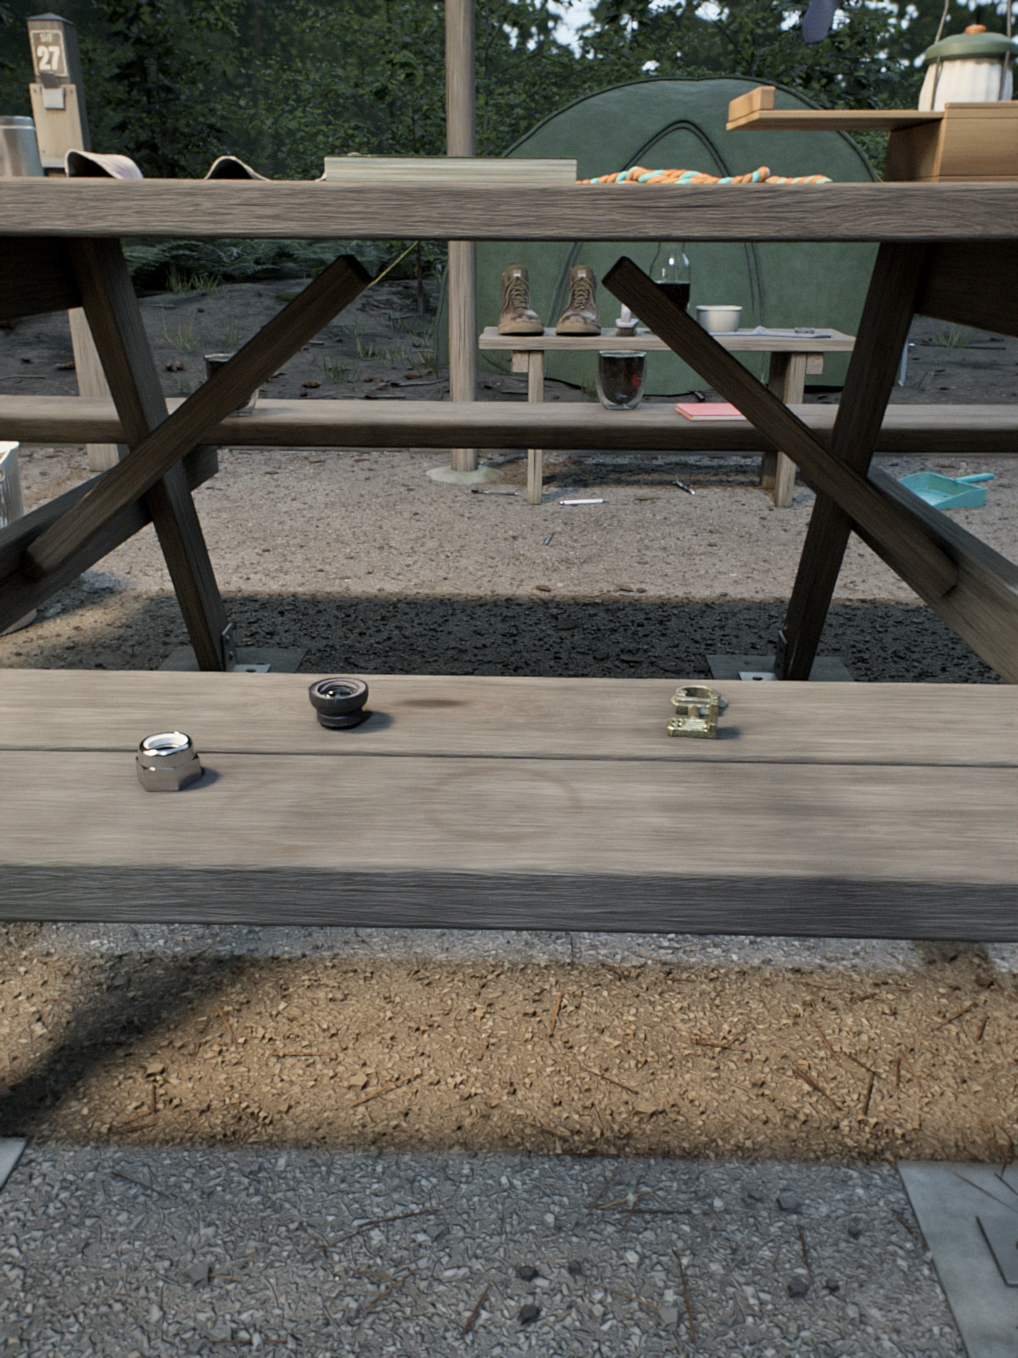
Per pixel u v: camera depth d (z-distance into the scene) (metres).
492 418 1.813
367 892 0.550
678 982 1.177
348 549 2.746
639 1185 0.930
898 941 1.248
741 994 1.160
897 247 1.347
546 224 0.802
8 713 0.710
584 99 5.740
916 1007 1.144
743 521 3.025
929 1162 0.951
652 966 1.202
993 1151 0.968
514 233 0.805
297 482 3.451
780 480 3.154
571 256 5.358
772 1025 1.115
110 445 3.547
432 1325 0.812
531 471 3.164
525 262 5.431
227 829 0.575
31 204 0.808
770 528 2.956
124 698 0.733
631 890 0.546
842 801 0.607
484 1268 0.856
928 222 0.795
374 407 1.914
